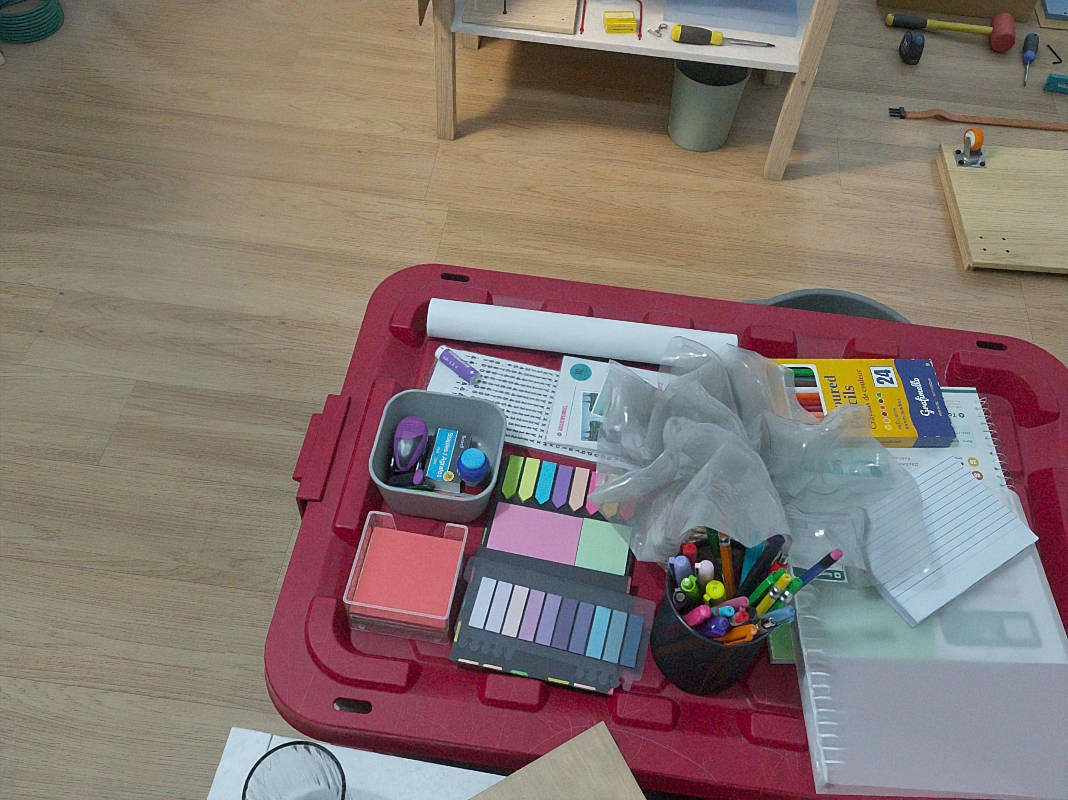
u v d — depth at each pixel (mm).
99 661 1559
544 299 1020
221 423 1827
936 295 2102
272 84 2403
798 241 2177
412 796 748
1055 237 2163
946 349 1006
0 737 1486
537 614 811
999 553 843
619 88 2460
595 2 2147
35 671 1545
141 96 2352
